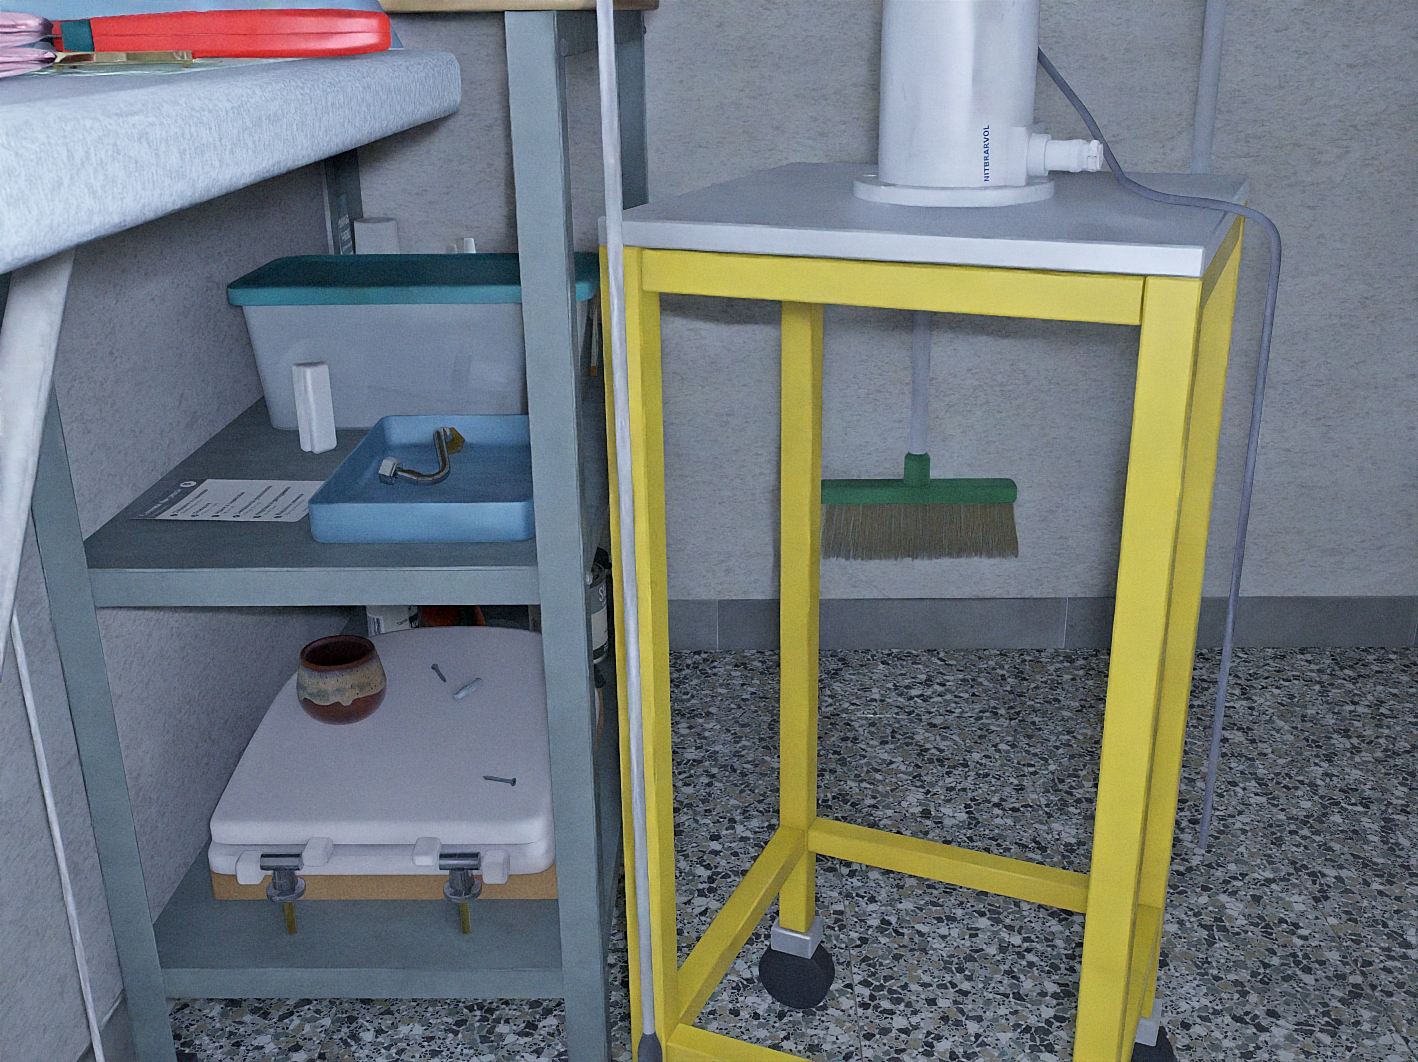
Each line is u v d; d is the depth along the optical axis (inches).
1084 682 77.97
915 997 53.33
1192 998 53.07
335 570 42.33
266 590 42.59
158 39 22.78
